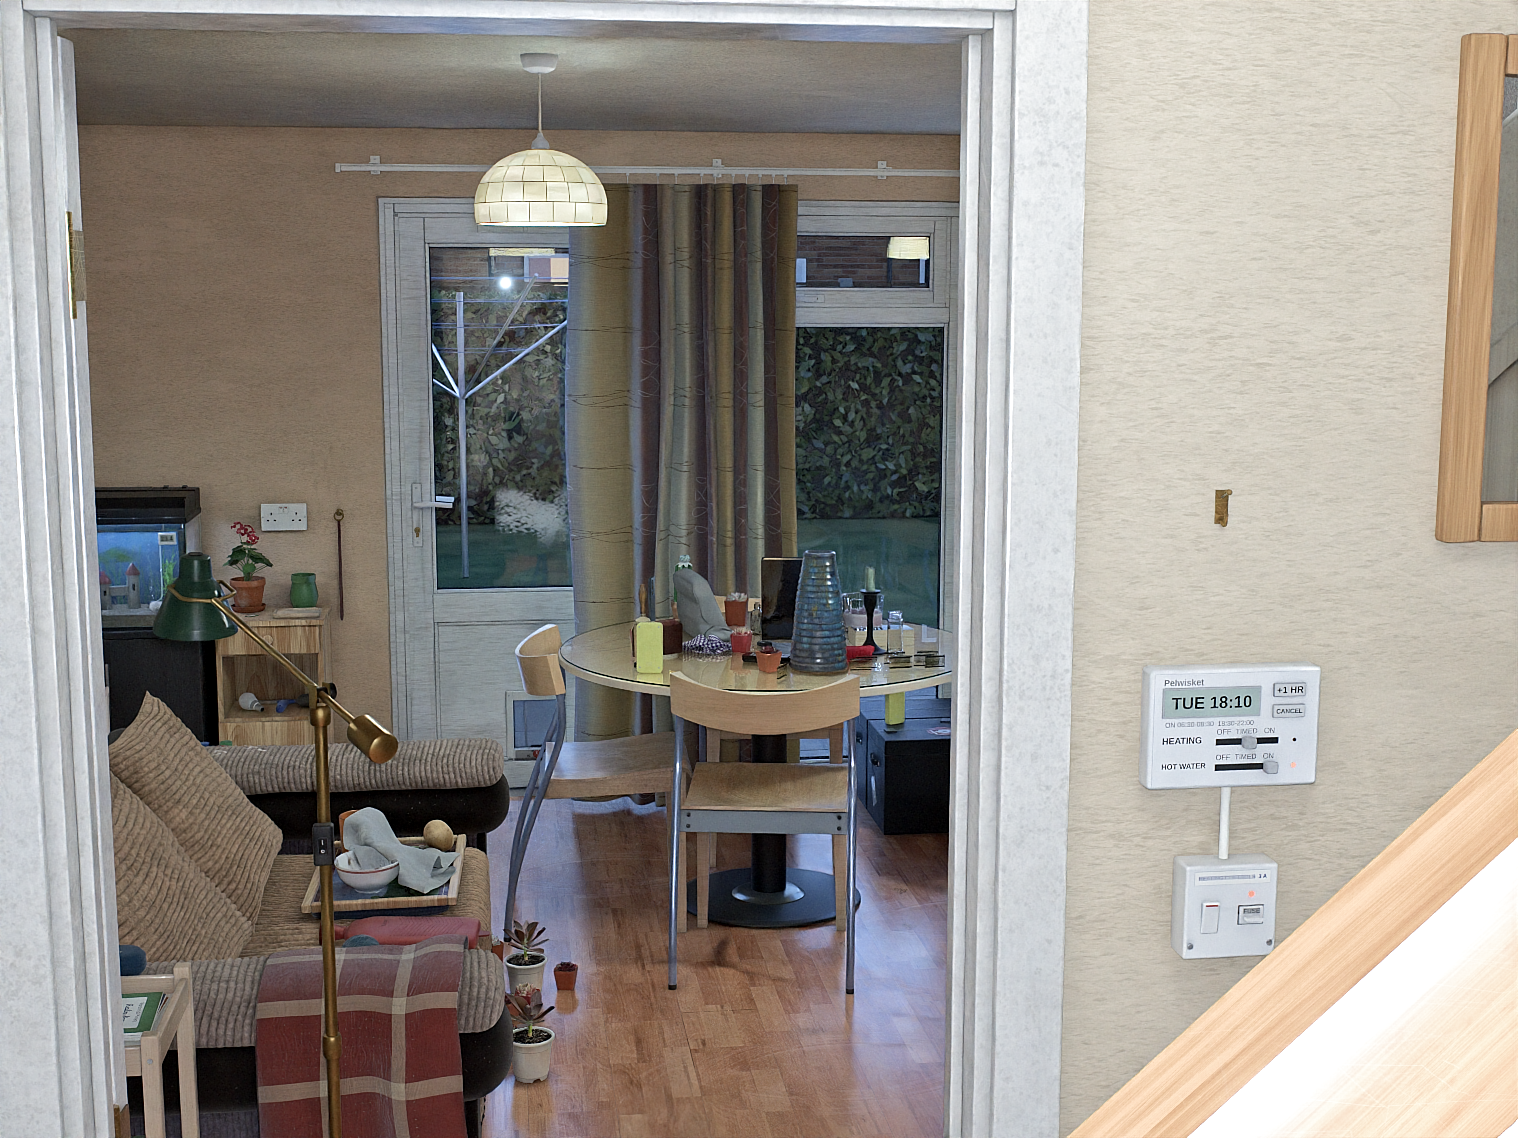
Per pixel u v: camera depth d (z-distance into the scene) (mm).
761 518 6349
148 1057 2642
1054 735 1651
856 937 5248
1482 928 429
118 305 6179
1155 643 1667
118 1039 1733
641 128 6227
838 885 5275
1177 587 1662
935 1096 4213
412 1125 2997
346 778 4522
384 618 6452
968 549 1669
